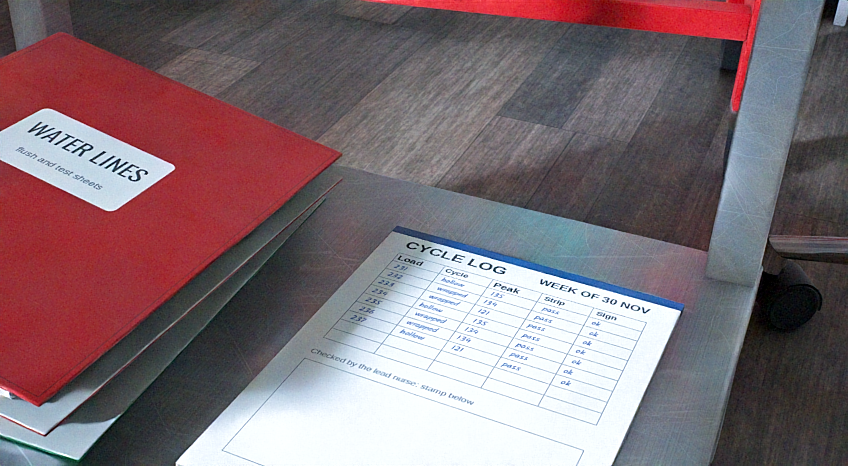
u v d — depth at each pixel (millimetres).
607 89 1531
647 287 769
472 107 1469
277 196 745
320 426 628
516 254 800
